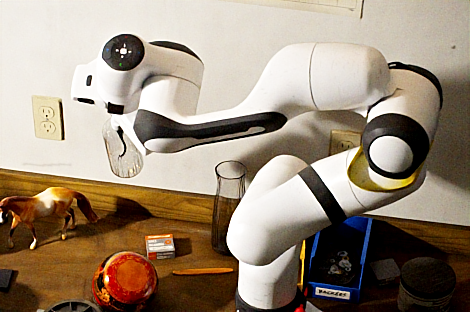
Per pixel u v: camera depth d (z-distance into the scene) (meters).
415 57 2.129
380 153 1.656
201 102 2.280
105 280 2.123
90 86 1.895
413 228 2.340
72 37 2.245
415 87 1.714
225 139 1.780
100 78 1.811
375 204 1.796
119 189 2.424
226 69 2.223
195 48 2.208
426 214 2.341
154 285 2.147
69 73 2.298
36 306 2.201
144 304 2.142
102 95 1.870
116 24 2.208
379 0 2.073
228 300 2.230
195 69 1.815
